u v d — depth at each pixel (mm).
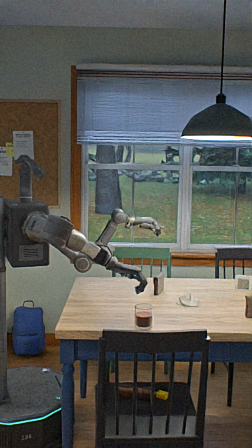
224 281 2849
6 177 3551
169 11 3036
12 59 3456
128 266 2030
